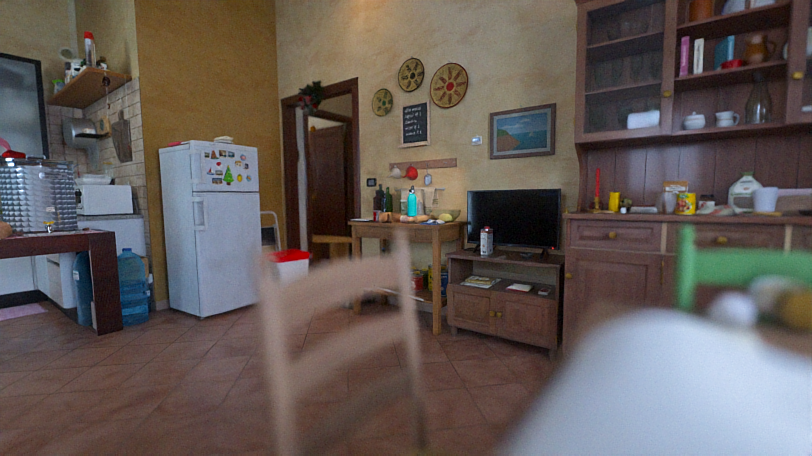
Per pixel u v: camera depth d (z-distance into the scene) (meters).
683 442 0.239
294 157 4.168
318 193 5.775
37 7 3.789
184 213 2.935
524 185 2.534
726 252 0.732
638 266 1.764
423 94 2.971
